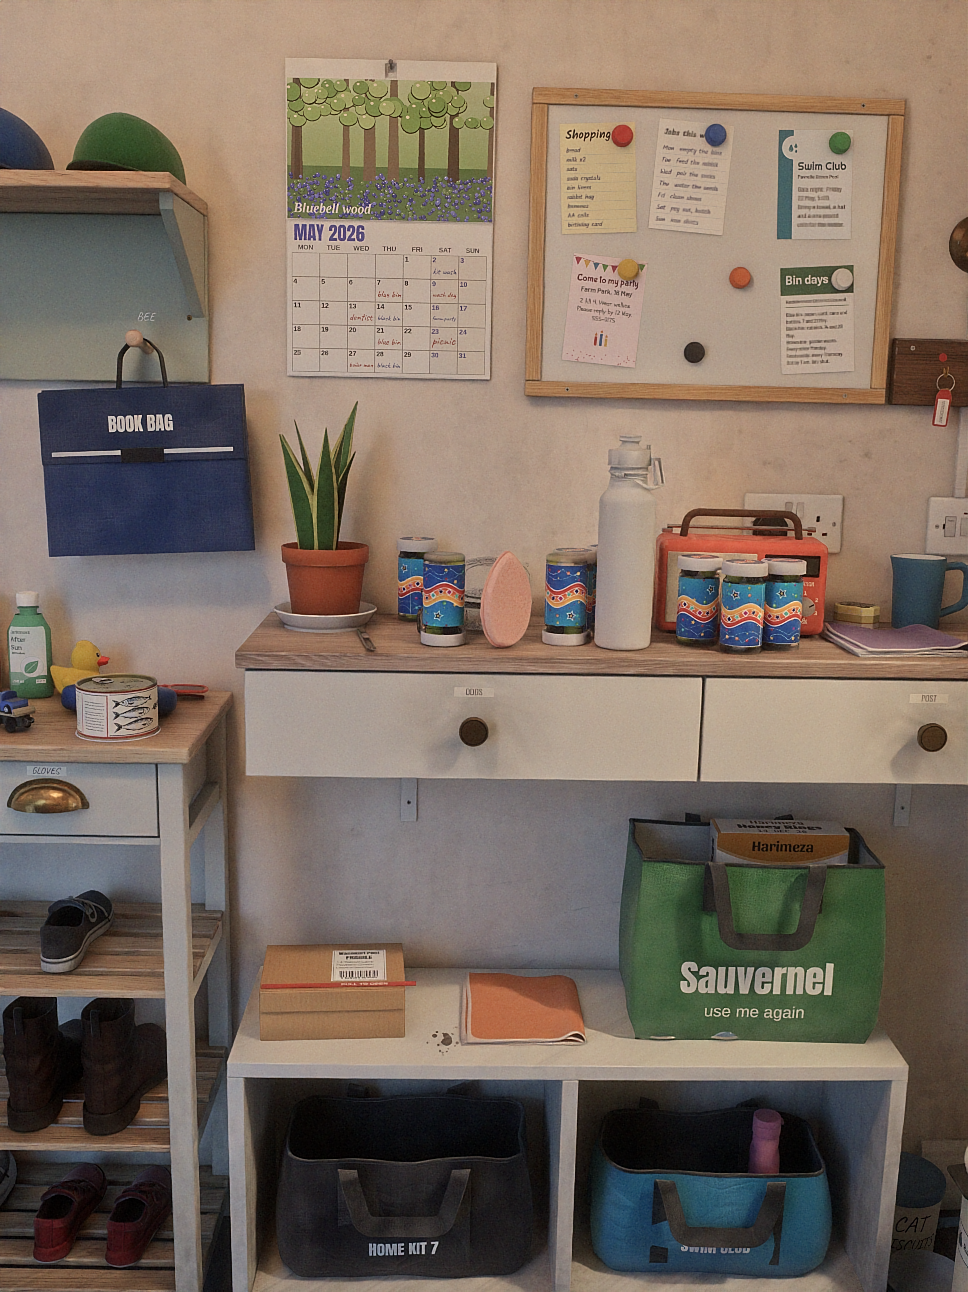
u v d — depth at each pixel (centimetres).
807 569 170.7
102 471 173.4
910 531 186.4
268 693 157.8
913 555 184.7
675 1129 195.7
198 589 185.6
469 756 159.9
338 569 169.6
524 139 175.1
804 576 171.0
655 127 173.9
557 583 162.9
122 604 185.8
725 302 178.4
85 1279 174.3
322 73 172.1
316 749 159.3
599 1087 200.4
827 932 171.2
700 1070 168.8
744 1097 201.3
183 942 162.8
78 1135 170.2
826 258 177.6
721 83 174.3
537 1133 201.6
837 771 161.4
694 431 183.0
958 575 187.8
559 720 159.3
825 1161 198.7
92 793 159.1
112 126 158.5
